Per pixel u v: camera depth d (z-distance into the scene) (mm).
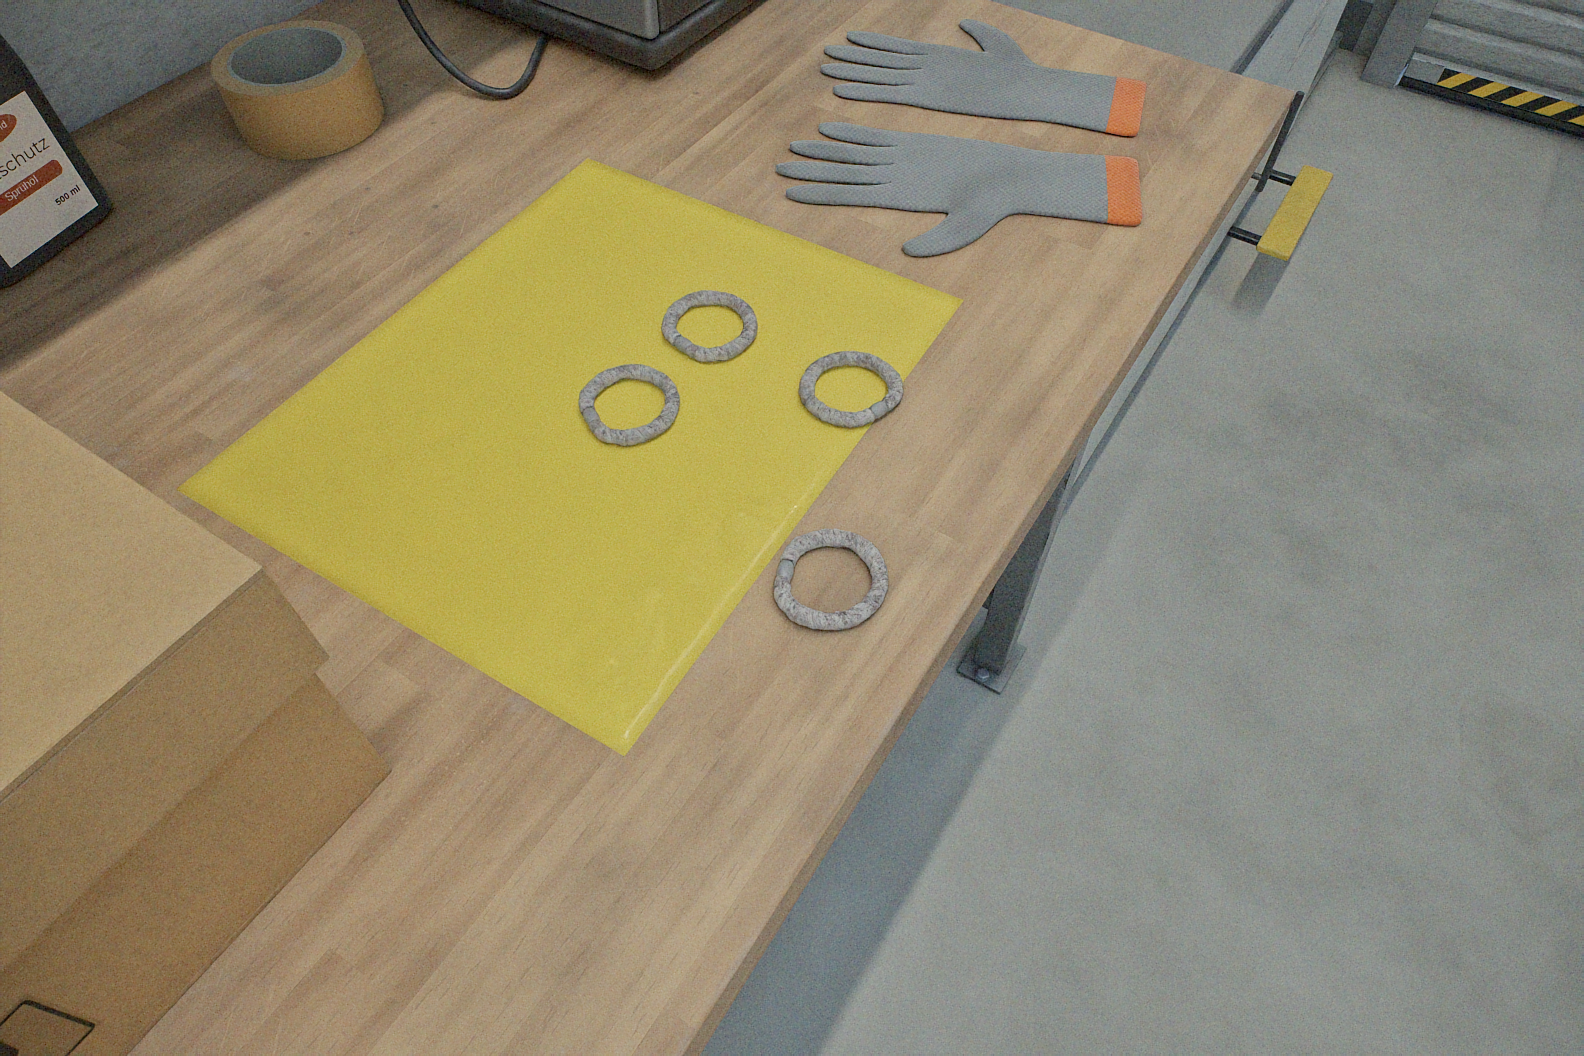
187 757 330
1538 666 1482
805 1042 1177
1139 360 1535
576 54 815
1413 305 1960
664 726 461
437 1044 382
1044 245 672
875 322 625
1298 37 1460
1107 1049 1174
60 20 711
